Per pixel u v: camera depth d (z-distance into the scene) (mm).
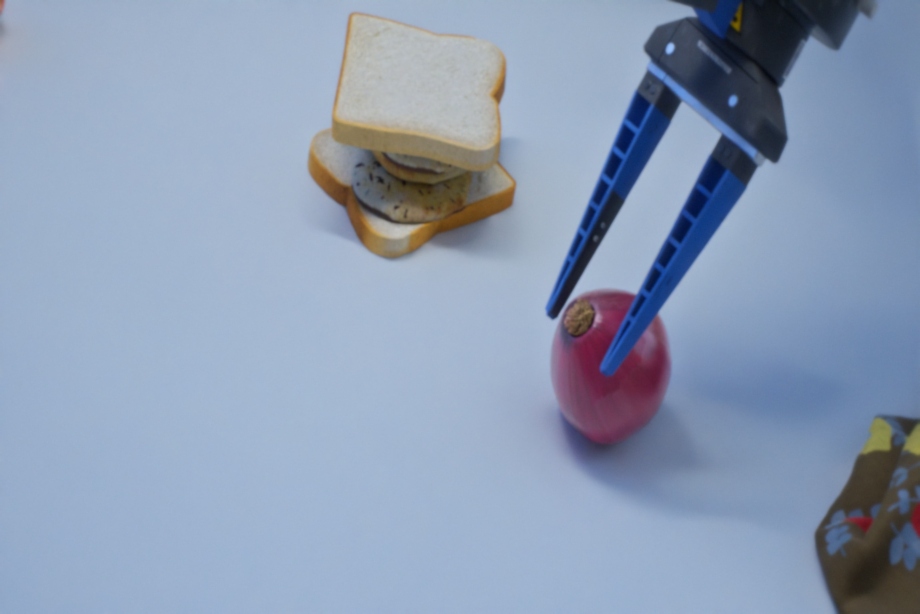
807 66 1646
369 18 1521
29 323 1394
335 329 1413
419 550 1293
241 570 1271
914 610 1274
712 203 1284
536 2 1673
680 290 1466
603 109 1591
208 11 1632
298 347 1399
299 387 1375
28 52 1581
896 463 1345
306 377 1382
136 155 1514
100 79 1567
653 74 1345
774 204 1534
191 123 1542
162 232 1462
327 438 1348
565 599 1277
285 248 1462
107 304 1412
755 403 1399
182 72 1580
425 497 1321
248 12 1635
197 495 1308
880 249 1511
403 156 1459
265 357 1391
